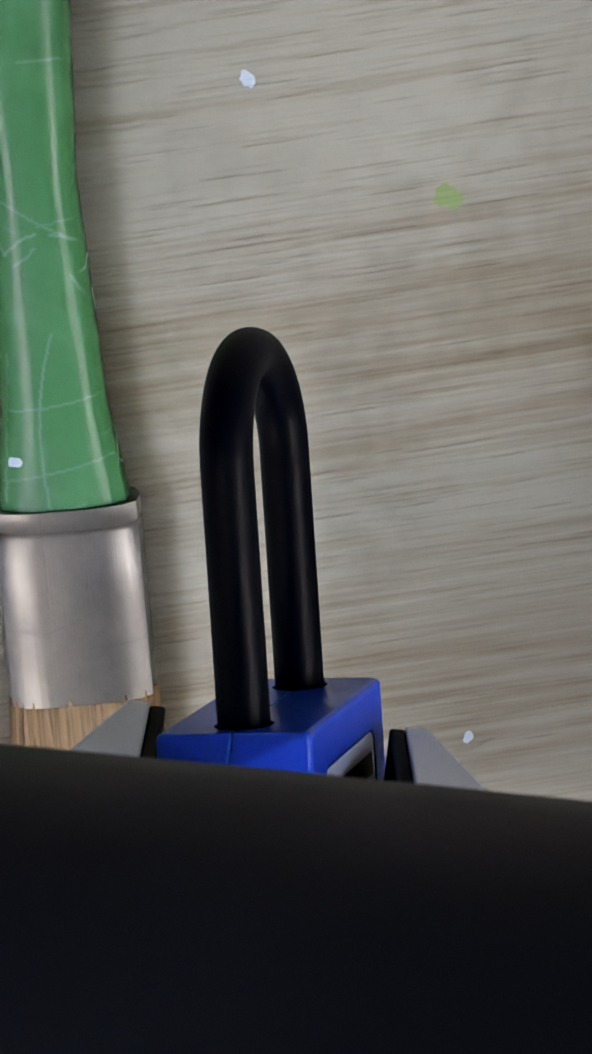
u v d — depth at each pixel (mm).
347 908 136
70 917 134
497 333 398
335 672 415
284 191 387
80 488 389
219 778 147
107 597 396
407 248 392
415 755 294
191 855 138
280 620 306
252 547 280
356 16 379
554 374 401
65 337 380
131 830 140
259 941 134
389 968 134
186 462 401
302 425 304
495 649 416
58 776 145
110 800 142
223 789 145
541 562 411
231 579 279
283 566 305
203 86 381
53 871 136
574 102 386
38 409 384
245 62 380
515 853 142
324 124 384
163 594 408
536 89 385
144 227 387
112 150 383
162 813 141
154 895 136
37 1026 131
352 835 141
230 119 383
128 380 395
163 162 384
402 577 410
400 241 391
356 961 134
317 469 403
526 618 414
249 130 384
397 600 412
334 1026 132
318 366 397
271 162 386
